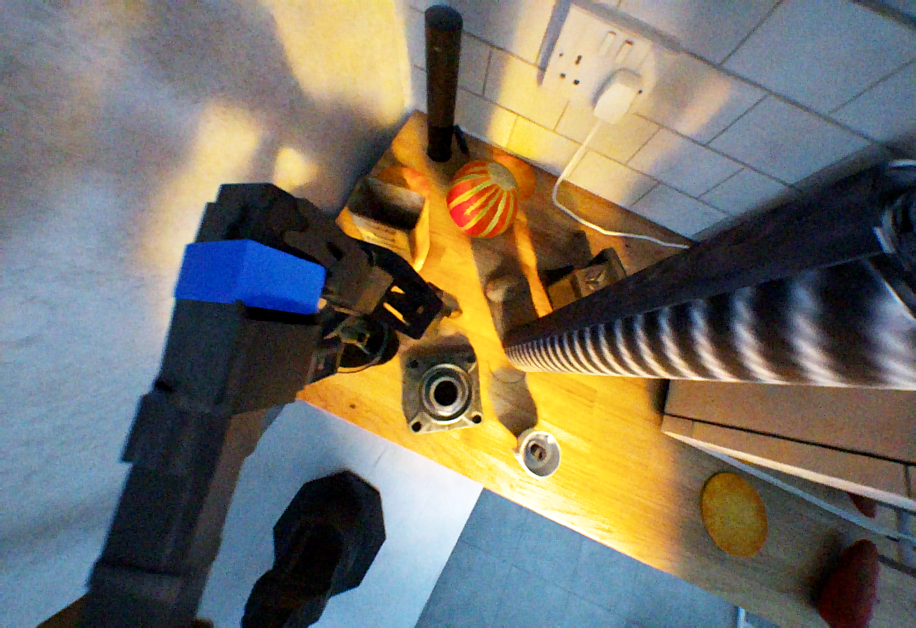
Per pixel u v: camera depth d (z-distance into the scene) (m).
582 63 0.322
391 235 0.318
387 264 0.234
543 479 0.365
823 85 0.278
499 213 0.371
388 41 0.407
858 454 0.215
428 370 0.352
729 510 0.382
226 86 0.239
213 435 0.119
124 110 0.189
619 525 0.361
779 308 0.084
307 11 0.276
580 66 0.325
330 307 0.203
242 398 0.106
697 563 0.361
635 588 1.124
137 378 0.281
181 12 0.193
